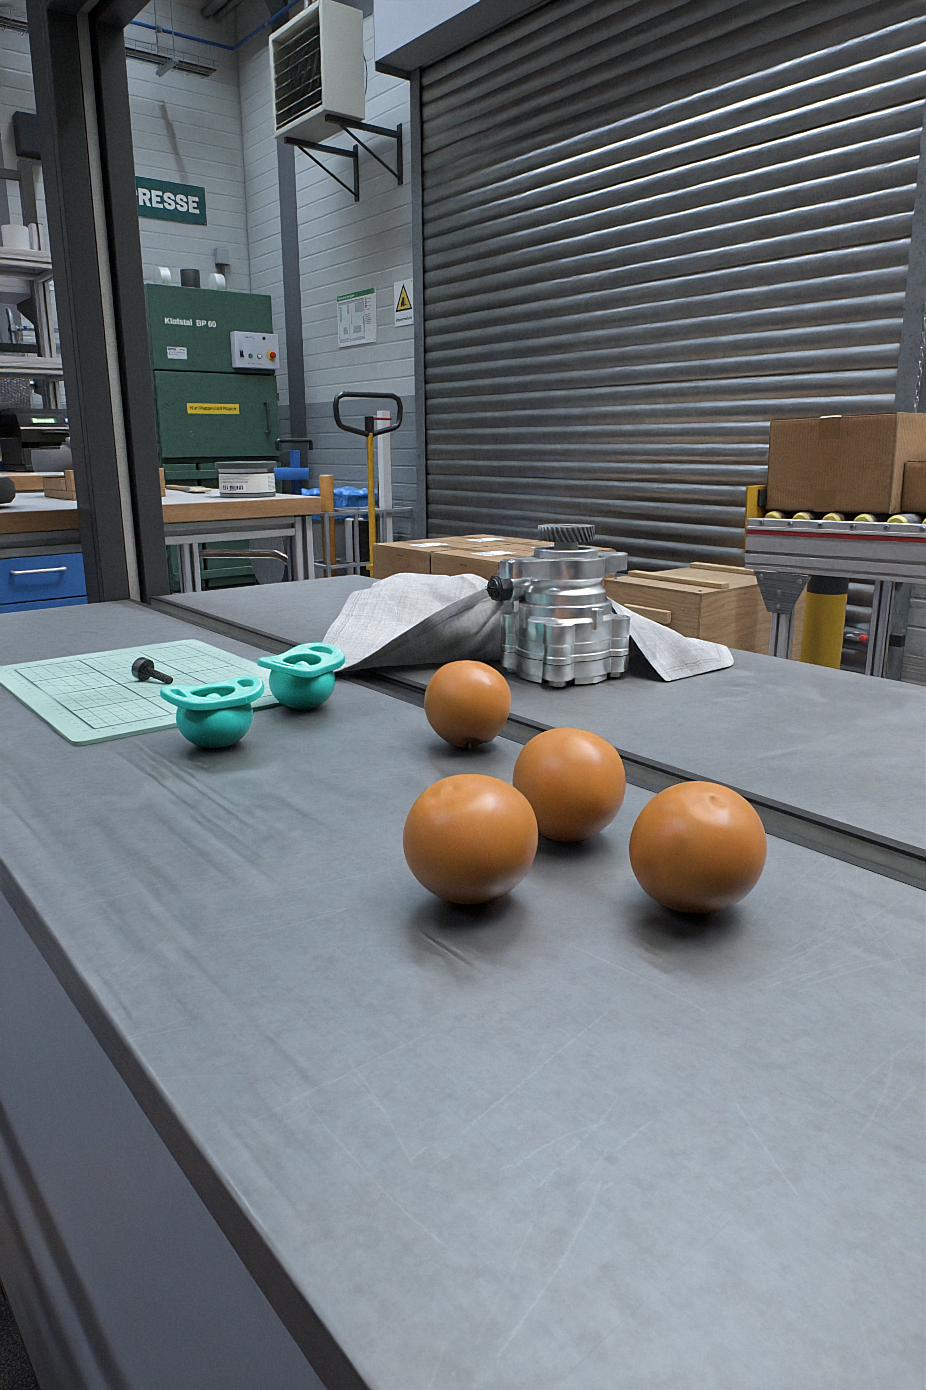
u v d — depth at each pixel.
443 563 3.444
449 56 4.314
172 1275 0.355
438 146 4.481
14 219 5.396
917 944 0.319
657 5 3.395
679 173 3.447
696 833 0.317
